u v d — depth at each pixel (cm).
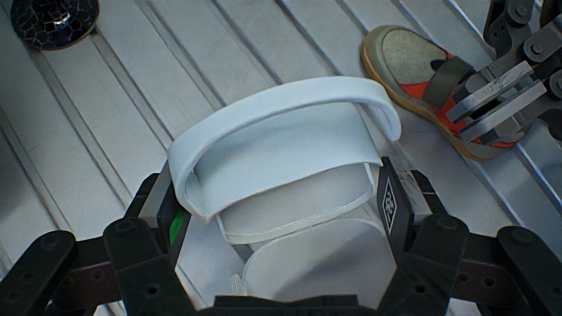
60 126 30.3
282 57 34.2
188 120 31.8
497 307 10.5
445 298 7.8
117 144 30.5
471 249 10.5
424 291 8.2
